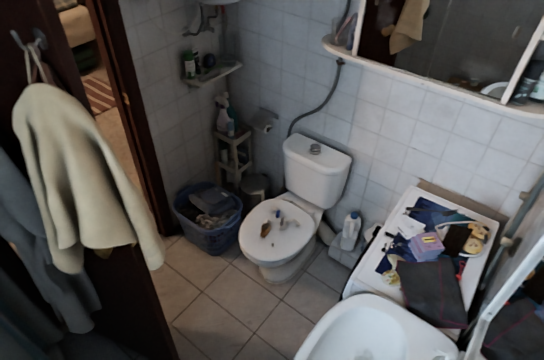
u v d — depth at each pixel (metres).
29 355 1.783
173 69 2.024
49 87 0.826
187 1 1.913
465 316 1.275
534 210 1.306
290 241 2.031
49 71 0.830
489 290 1.358
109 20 1.617
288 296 2.273
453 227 1.357
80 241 1.133
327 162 2.039
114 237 1.055
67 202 0.991
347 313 1.261
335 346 1.243
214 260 2.450
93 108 3.688
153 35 1.837
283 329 2.127
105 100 3.798
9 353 1.667
